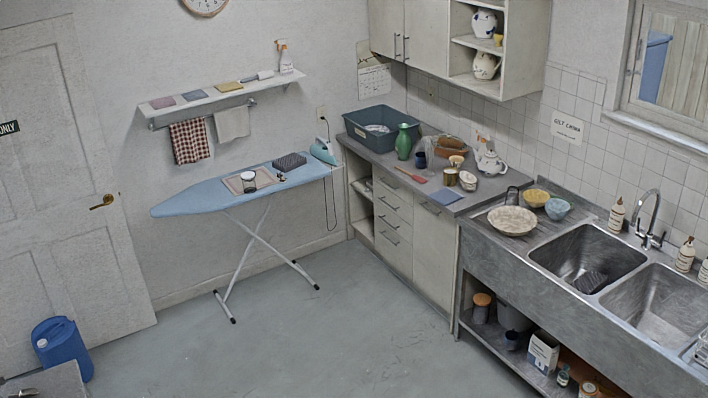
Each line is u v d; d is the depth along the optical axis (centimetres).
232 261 386.5
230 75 330.1
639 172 252.6
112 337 342.6
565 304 236.8
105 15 278.2
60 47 259.6
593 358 229.9
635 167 253.8
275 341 340.3
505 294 272.9
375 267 400.8
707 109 219.2
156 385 311.2
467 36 298.5
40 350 290.2
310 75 358.7
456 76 309.1
